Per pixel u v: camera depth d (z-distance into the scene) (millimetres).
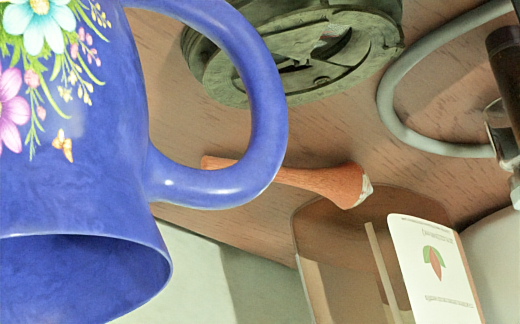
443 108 524
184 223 606
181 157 522
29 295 328
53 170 254
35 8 265
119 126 275
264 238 654
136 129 284
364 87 487
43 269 329
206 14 324
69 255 326
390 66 466
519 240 647
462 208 668
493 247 659
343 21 393
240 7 388
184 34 413
